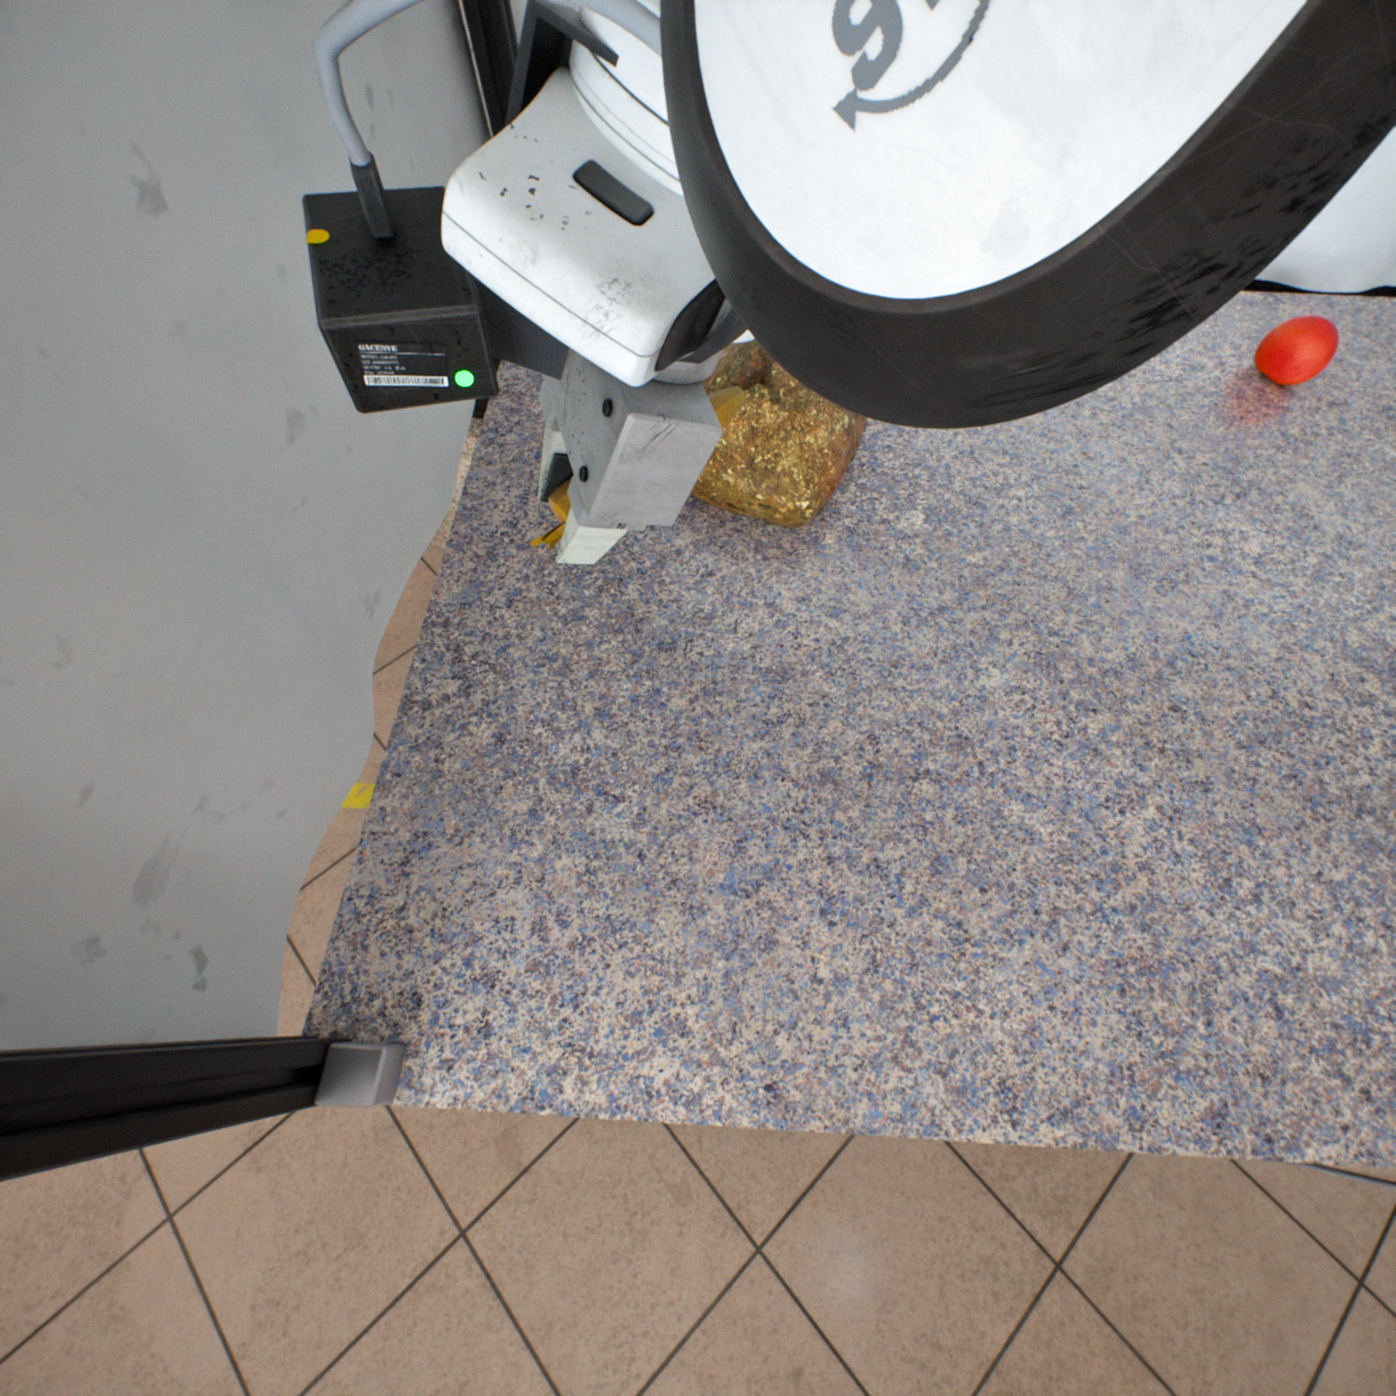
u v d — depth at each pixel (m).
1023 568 0.499
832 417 0.474
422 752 0.426
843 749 0.430
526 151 0.163
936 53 0.067
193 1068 0.239
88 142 0.232
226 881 0.325
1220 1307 0.888
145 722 0.266
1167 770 0.425
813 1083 0.343
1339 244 0.627
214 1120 0.251
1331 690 0.453
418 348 0.194
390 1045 0.336
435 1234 0.916
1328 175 0.070
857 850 0.399
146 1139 0.220
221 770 0.311
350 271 0.190
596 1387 0.847
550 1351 0.862
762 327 0.110
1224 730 0.438
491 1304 0.883
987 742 0.433
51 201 0.223
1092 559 0.504
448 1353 0.860
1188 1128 0.336
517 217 0.156
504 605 0.479
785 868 0.394
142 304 0.260
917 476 0.542
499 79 0.524
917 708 0.444
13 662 0.215
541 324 0.169
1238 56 0.062
